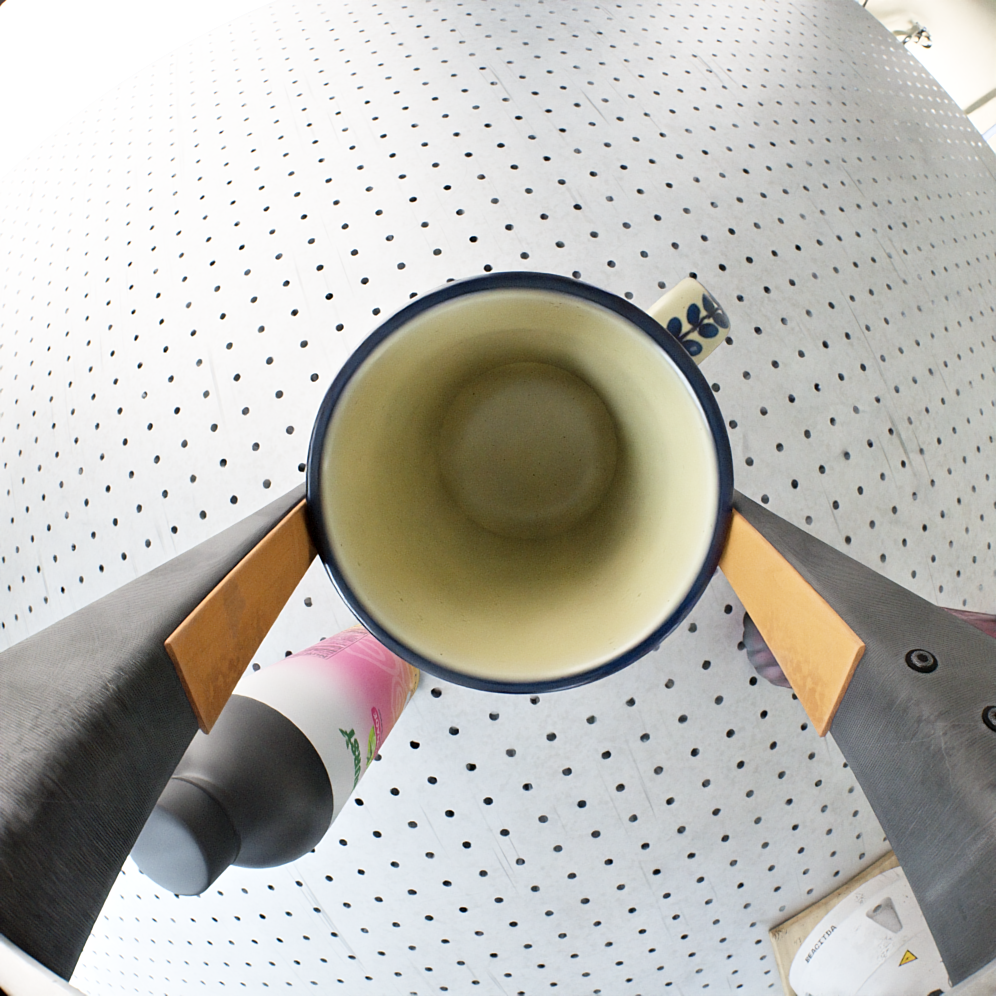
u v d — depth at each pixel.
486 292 0.088
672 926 0.263
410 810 0.274
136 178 0.322
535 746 0.279
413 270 0.309
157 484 0.293
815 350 0.306
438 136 0.322
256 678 0.139
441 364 0.122
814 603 0.063
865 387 0.304
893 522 0.294
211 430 0.299
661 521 0.114
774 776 0.276
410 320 0.090
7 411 0.299
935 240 0.322
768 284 0.311
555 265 0.310
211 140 0.325
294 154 0.321
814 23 0.358
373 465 0.116
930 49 0.721
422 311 0.089
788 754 0.278
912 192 0.328
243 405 0.299
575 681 0.100
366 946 0.260
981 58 0.570
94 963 0.240
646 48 0.338
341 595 0.100
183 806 0.080
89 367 0.303
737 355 0.305
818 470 0.297
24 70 0.227
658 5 0.353
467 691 0.282
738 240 0.314
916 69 0.360
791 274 0.312
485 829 0.273
